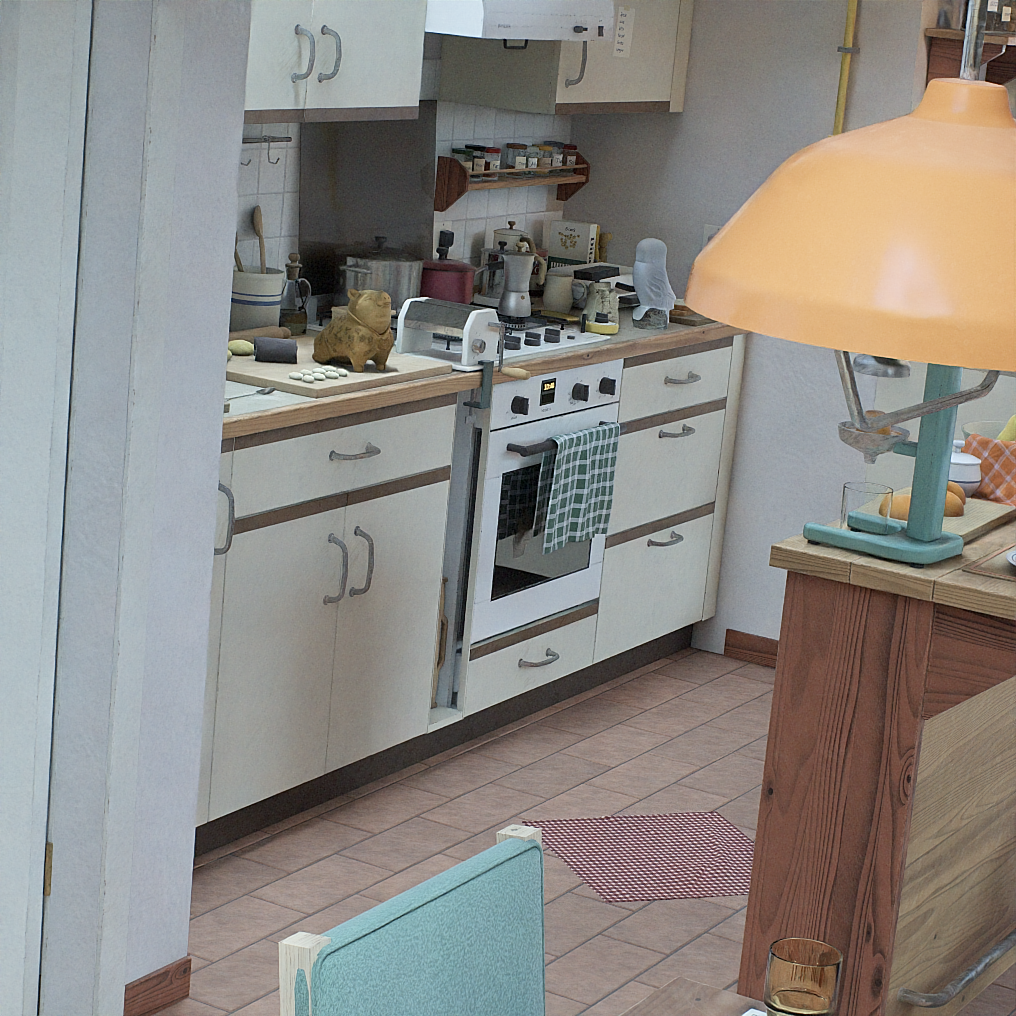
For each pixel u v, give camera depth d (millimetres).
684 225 6686
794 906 4130
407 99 5500
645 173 6721
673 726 6147
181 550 4127
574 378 5865
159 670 4137
